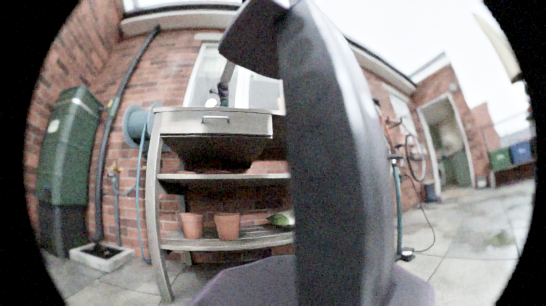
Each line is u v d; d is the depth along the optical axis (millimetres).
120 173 764
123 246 647
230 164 1081
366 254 121
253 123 645
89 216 560
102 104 682
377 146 182
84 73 526
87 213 555
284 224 696
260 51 393
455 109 1658
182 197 867
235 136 628
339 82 163
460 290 169
